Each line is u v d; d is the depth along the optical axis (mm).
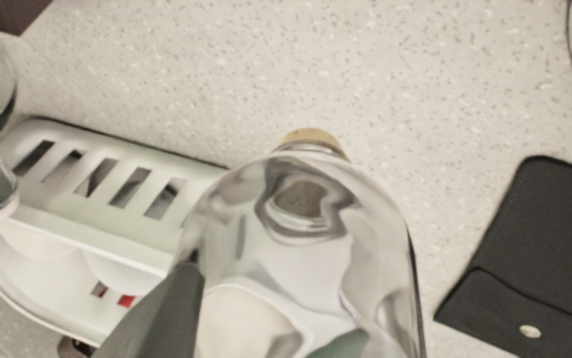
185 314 76
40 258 436
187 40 325
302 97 322
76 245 360
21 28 286
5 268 481
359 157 338
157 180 389
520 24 244
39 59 389
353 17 273
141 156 402
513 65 259
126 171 395
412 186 338
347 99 310
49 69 393
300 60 304
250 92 334
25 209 376
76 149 447
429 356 468
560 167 284
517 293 351
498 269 350
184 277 80
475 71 268
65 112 422
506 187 311
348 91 306
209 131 374
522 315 357
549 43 245
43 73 398
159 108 377
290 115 335
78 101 406
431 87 284
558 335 359
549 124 273
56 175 420
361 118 316
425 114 297
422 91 288
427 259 380
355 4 268
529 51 251
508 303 360
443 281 390
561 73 253
